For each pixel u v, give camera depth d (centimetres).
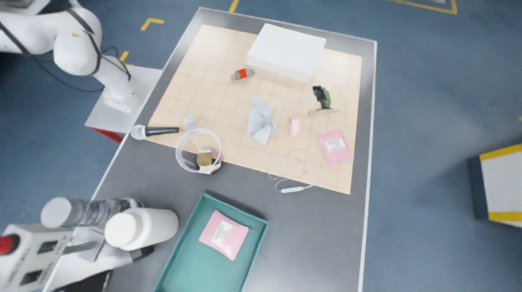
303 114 72.2
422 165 153.5
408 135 163.0
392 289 122.7
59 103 171.8
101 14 215.6
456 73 188.6
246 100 74.2
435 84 183.1
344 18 215.2
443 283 123.9
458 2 229.9
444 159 155.5
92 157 153.4
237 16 91.7
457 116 170.4
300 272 54.0
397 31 208.9
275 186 62.7
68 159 152.6
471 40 206.1
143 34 203.7
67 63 54.7
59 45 53.5
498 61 195.5
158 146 67.3
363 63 81.8
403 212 140.3
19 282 35.8
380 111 171.3
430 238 133.9
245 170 64.6
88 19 60.5
